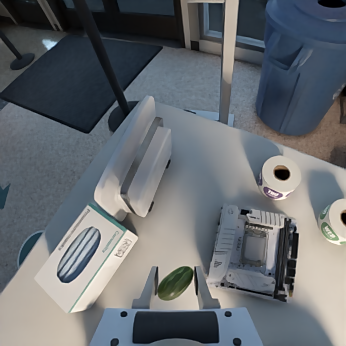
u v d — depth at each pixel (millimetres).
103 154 589
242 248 426
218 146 560
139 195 392
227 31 850
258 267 409
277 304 374
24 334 391
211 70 1817
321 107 1145
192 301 396
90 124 1659
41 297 422
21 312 411
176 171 539
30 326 397
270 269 404
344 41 775
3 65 2403
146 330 137
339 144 1340
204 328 139
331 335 339
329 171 491
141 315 147
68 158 1533
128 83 1849
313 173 494
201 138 578
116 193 392
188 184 519
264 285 382
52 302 416
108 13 2171
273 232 439
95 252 388
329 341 336
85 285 352
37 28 2805
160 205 501
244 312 166
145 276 428
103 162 576
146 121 442
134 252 455
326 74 916
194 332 137
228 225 421
